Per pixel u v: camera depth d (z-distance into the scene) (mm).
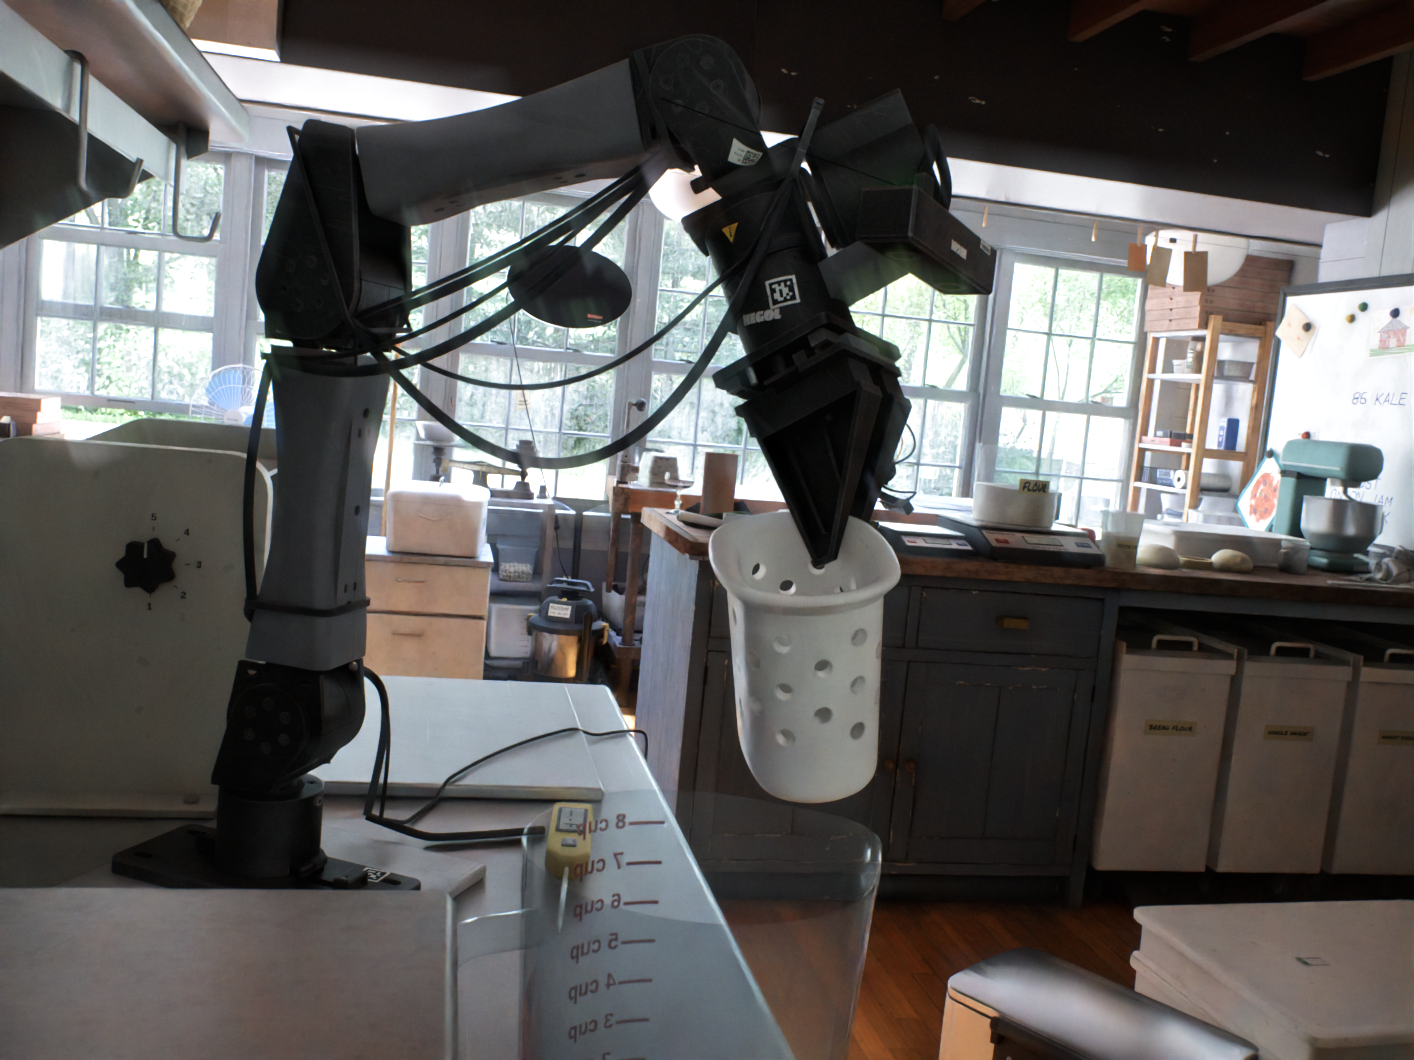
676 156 673
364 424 755
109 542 914
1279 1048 1923
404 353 681
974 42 3703
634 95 679
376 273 738
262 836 761
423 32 3390
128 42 915
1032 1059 1715
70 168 1235
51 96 835
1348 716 3373
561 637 4882
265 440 1289
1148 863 3277
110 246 5066
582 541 5503
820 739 593
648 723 3452
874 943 2938
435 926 271
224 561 932
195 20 3167
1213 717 3265
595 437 5553
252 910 271
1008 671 3144
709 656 2981
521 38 3443
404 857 860
